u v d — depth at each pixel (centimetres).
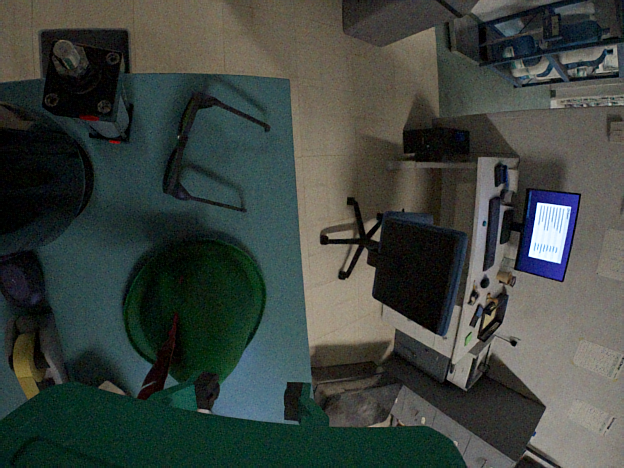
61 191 17.7
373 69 162.6
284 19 123.1
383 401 187.8
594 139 115.5
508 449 134.9
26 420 7.5
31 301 25.7
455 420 165.2
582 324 135.5
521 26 213.6
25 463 6.0
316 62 139.3
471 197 177.4
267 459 8.3
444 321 97.3
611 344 120.7
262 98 40.9
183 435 8.9
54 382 28.5
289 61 130.6
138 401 10.5
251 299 43.2
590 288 130.0
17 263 24.2
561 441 147.3
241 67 117.9
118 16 83.2
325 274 173.6
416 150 181.8
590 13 163.3
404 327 193.1
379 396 182.3
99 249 31.9
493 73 260.8
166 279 35.6
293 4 123.4
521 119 148.3
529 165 151.2
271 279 48.7
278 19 121.4
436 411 179.0
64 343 30.5
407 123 190.1
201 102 31.2
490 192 133.8
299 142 144.6
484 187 128.0
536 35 226.2
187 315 32.4
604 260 121.5
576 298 137.8
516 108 315.1
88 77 13.5
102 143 29.7
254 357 49.8
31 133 13.9
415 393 196.0
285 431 9.8
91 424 8.4
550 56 186.0
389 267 119.0
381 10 116.9
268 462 8.1
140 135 32.3
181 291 34.1
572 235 123.8
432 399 187.5
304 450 8.8
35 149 13.8
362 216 181.7
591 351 130.9
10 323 24.4
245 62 118.3
